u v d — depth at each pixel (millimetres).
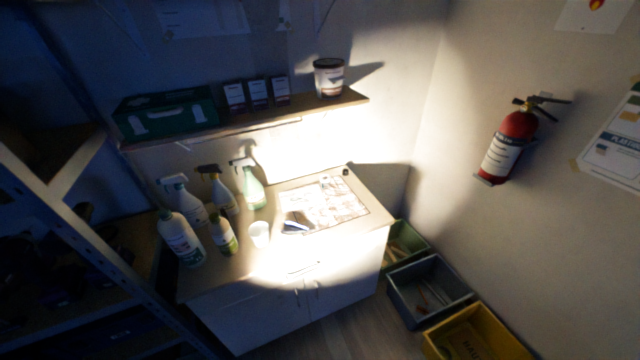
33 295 744
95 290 748
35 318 687
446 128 1220
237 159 921
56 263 835
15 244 603
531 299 1044
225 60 830
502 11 848
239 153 1056
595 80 681
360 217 1010
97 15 652
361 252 1082
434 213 1485
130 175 909
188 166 1001
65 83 689
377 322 1406
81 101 727
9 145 503
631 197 678
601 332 834
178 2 699
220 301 879
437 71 1176
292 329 1281
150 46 732
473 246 1267
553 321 980
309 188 1177
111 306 709
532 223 953
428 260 1516
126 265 674
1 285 668
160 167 958
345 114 1151
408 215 1759
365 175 1466
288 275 953
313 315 1280
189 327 954
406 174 1622
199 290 785
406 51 1079
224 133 978
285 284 985
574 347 931
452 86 1121
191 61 794
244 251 899
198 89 801
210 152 1002
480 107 1022
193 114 725
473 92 1033
